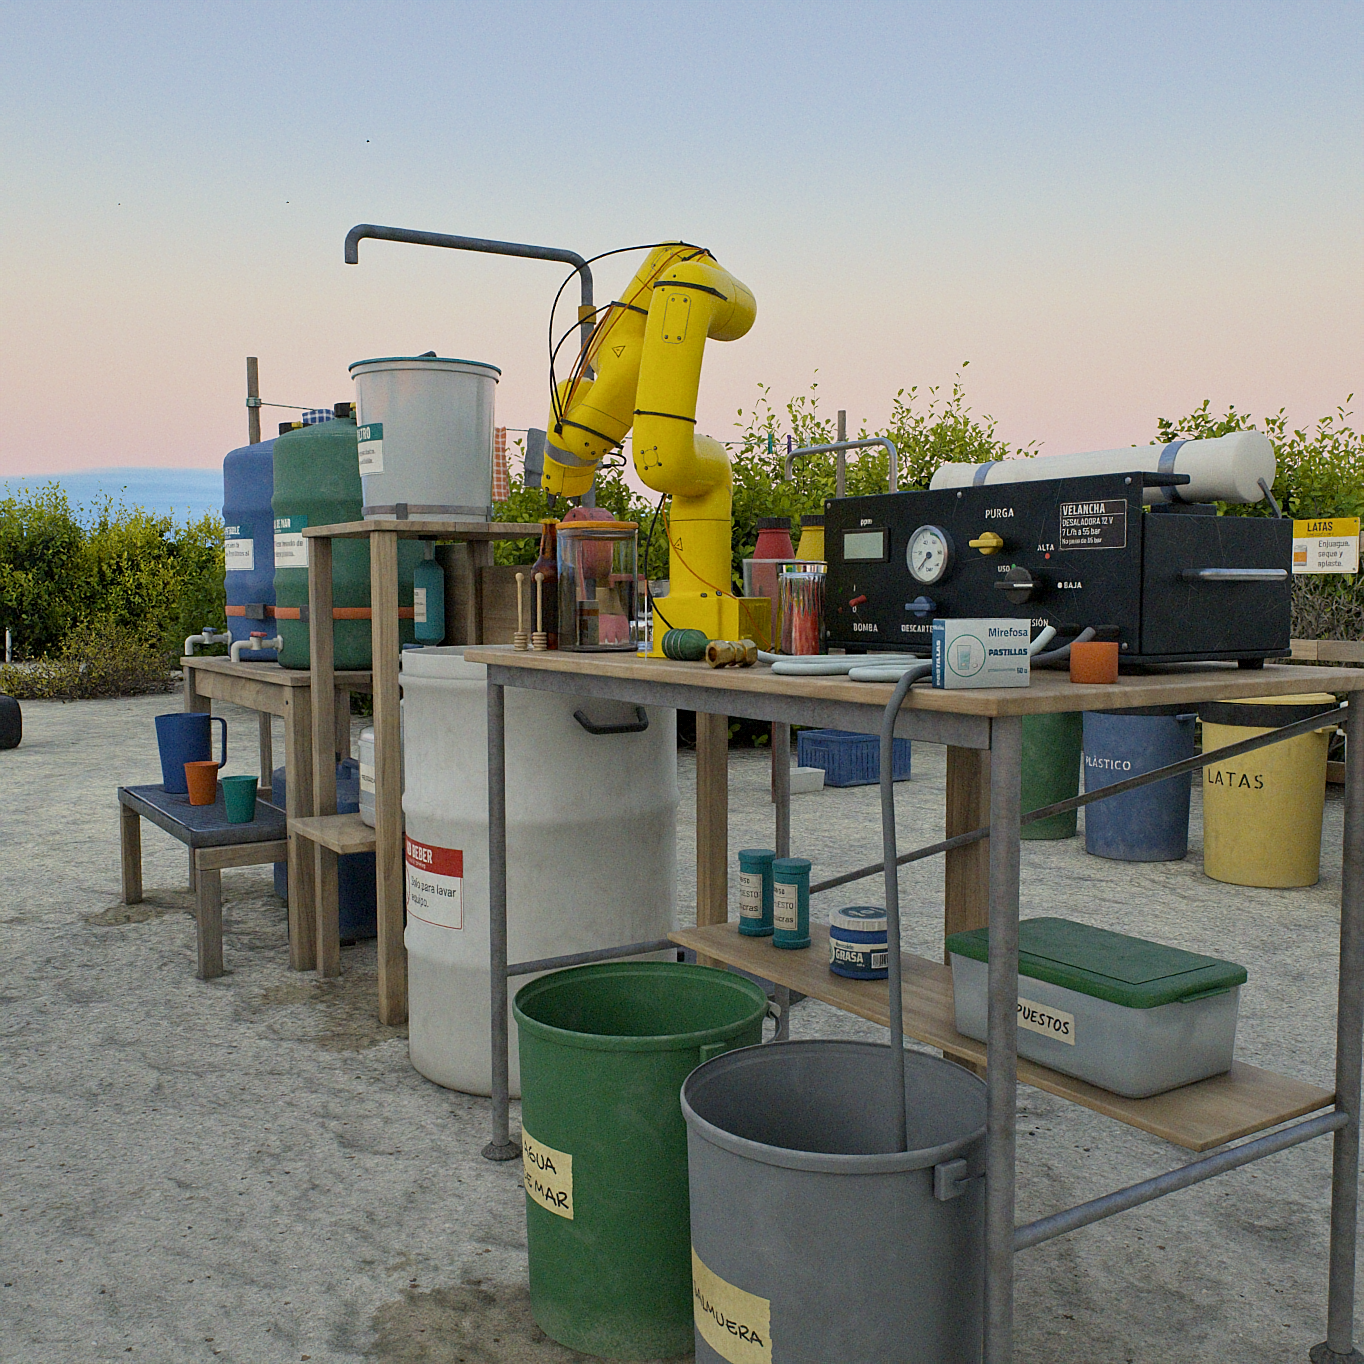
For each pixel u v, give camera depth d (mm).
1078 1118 2155
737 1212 1185
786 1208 1156
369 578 3109
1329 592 6265
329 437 3081
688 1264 1478
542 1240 1521
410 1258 1709
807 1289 1156
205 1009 2727
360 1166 1983
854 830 4729
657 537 7214
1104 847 4218
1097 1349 1501
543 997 1657
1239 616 1393
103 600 16178
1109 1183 1920
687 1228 1473
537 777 2187
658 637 1721
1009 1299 1160
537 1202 1524
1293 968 3001
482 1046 2232
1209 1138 1341
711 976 1702
